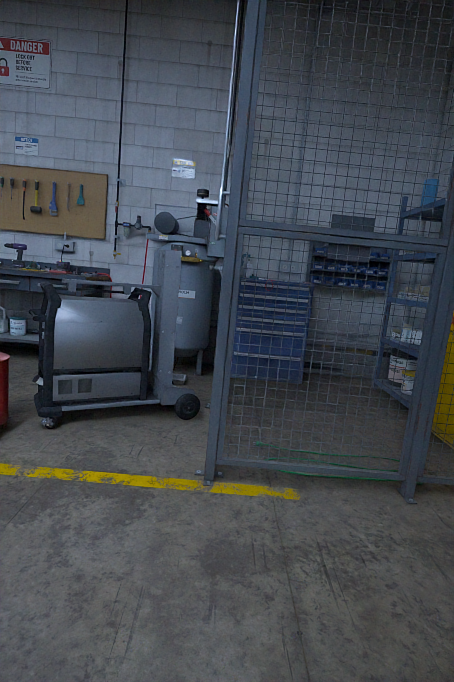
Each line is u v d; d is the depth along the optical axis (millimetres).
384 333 4070
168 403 2792
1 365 2230
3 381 2262
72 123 4173
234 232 1834
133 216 4328
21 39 4040
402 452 2043
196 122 4175
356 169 4256
